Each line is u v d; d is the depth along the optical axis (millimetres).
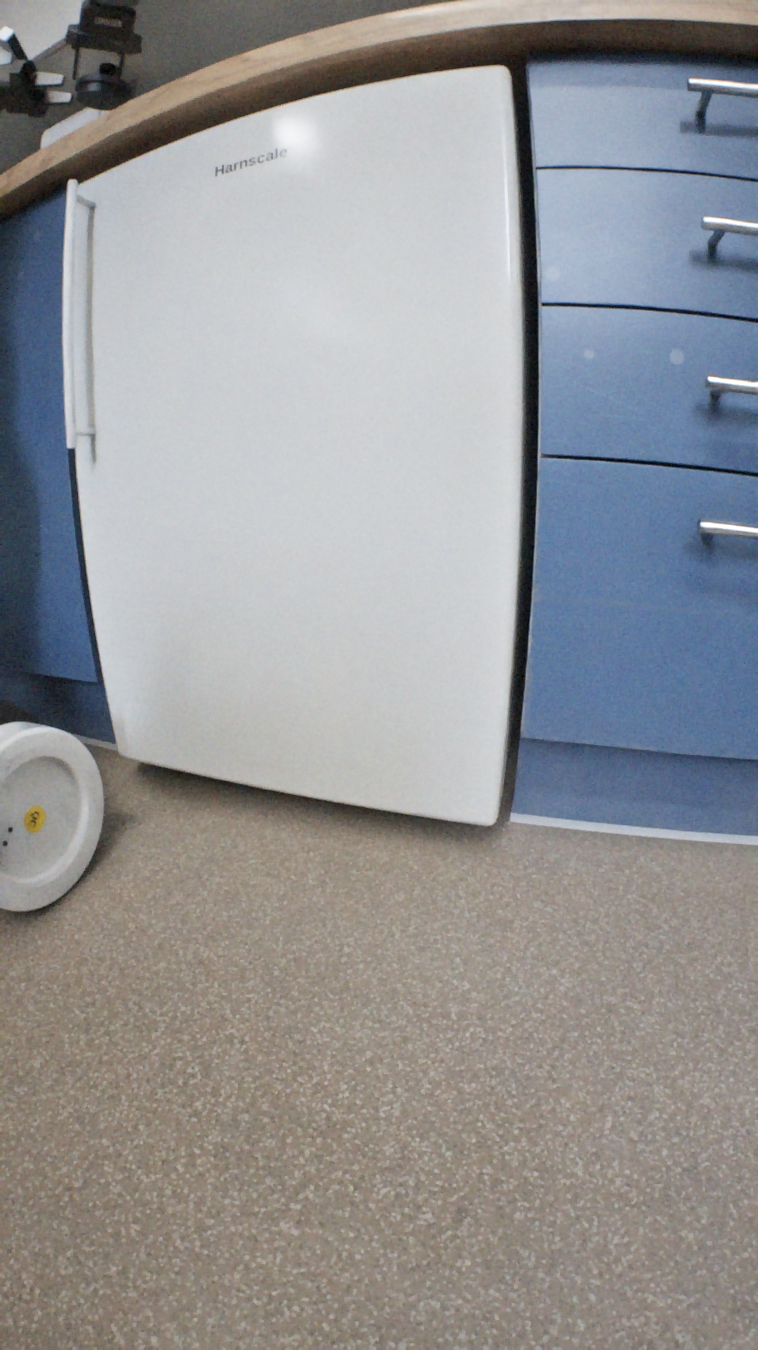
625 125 318
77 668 724
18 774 464
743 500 410
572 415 435
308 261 436
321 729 606
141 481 571
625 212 353
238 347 486
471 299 411
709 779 566
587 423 434
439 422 459
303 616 565
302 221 422
